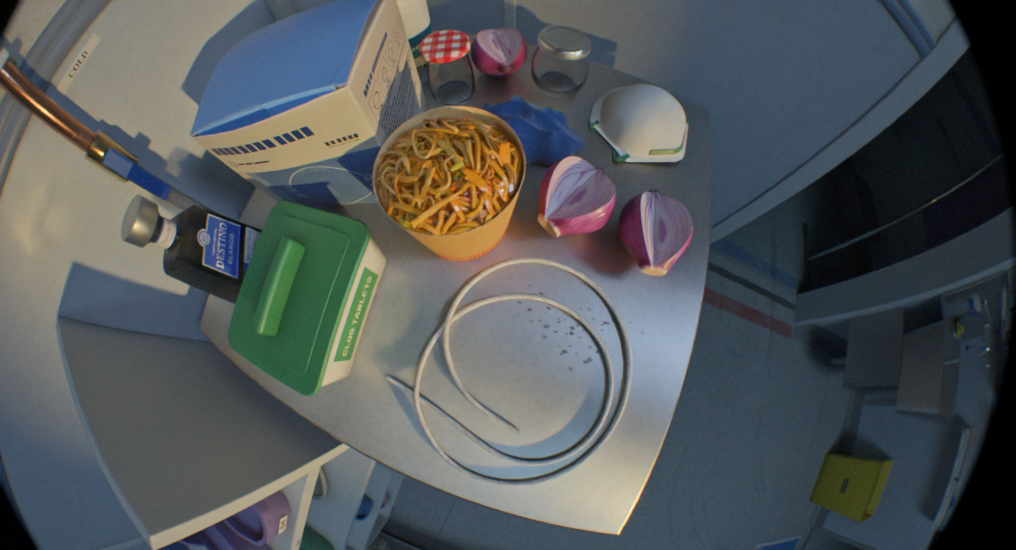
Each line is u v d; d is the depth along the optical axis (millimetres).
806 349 988
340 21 159
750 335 1054
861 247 1073
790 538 631
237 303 215
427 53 265
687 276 271
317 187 259
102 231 153
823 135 304
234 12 214
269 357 200
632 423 237
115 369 136
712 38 313
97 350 127
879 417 530
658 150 292
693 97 444
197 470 130
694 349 1067
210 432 185
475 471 234
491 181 190
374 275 263
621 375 251
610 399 241
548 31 275
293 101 154
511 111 301
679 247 224
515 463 231
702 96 430
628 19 365
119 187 166
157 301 256
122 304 195
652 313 264
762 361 1012
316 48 154
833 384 895
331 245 222
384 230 300
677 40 355
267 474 187
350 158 221
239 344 205
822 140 314
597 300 271
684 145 305
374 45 178
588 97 336
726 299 1110
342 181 254
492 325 270
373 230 301
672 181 300
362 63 165
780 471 822
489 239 236
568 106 332
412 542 906
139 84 143
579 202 245
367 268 244
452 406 252
